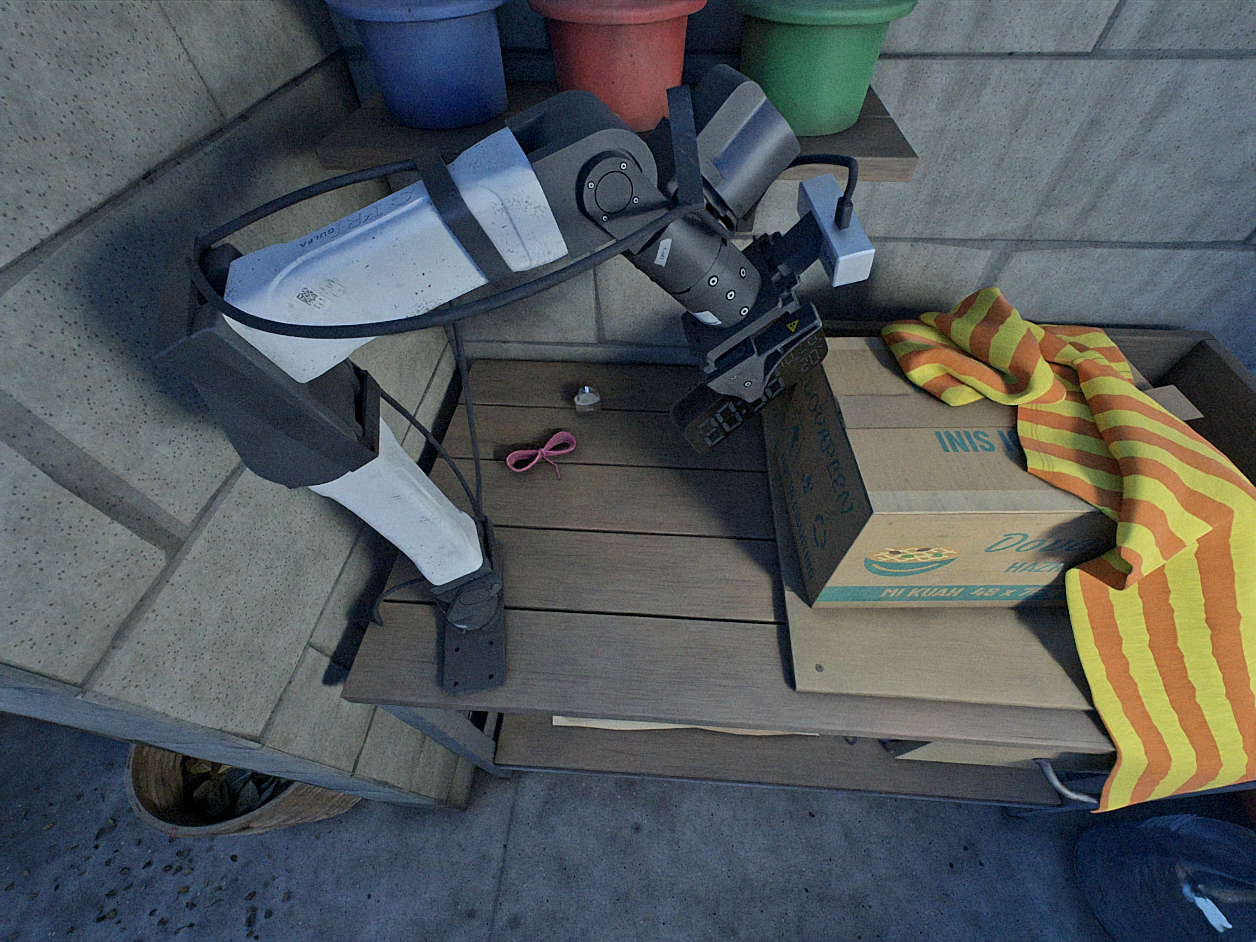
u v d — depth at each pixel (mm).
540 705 582
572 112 278
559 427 850
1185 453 481
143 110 386
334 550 635
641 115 498
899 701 583
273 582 536
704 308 380
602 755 1037
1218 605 505
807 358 491
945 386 546
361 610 699
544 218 281
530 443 828
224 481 473
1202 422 770
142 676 404
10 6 309
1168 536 460
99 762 1213
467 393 425
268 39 501
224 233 296
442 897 1056
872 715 574
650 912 1040
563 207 281
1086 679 585
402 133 513
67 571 349
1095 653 566
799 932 1020
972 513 469
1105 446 507
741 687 593
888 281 800
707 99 296
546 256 298
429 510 443
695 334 424
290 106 533
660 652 618
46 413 333
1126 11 543
